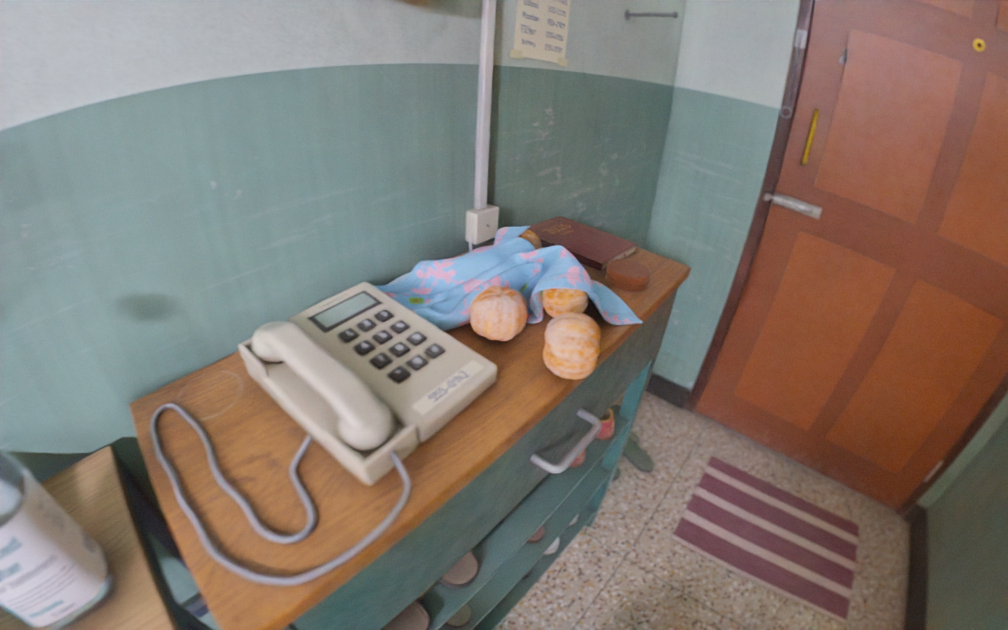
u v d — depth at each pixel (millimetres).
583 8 689
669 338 1521
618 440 936
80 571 185
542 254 543
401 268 622
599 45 776
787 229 1101
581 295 503
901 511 1060
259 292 454
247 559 245
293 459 322
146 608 215
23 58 177
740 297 1324
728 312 1327
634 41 874
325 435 317
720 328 1367
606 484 1021
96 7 206
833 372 1134
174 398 368
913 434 983
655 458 1374
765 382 1314
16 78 179
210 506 275
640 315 562
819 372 1167
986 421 796
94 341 312
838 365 1115
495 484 421
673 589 966
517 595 877
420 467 337
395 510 295
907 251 873
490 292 479
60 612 167
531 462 478
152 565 258
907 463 1018
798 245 1091
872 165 864
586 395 536
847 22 756
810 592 897
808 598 882
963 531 724
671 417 1546
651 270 685
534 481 518
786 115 975
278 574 241
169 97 295
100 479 299
